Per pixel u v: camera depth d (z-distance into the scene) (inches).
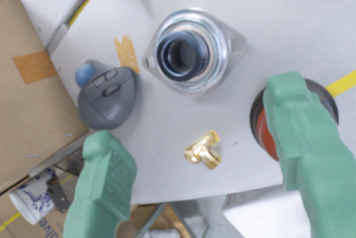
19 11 10.88
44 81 11.24
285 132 2.51
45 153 10.15
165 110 9.45
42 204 16.06
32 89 10.51
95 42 9.68
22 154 9.17
